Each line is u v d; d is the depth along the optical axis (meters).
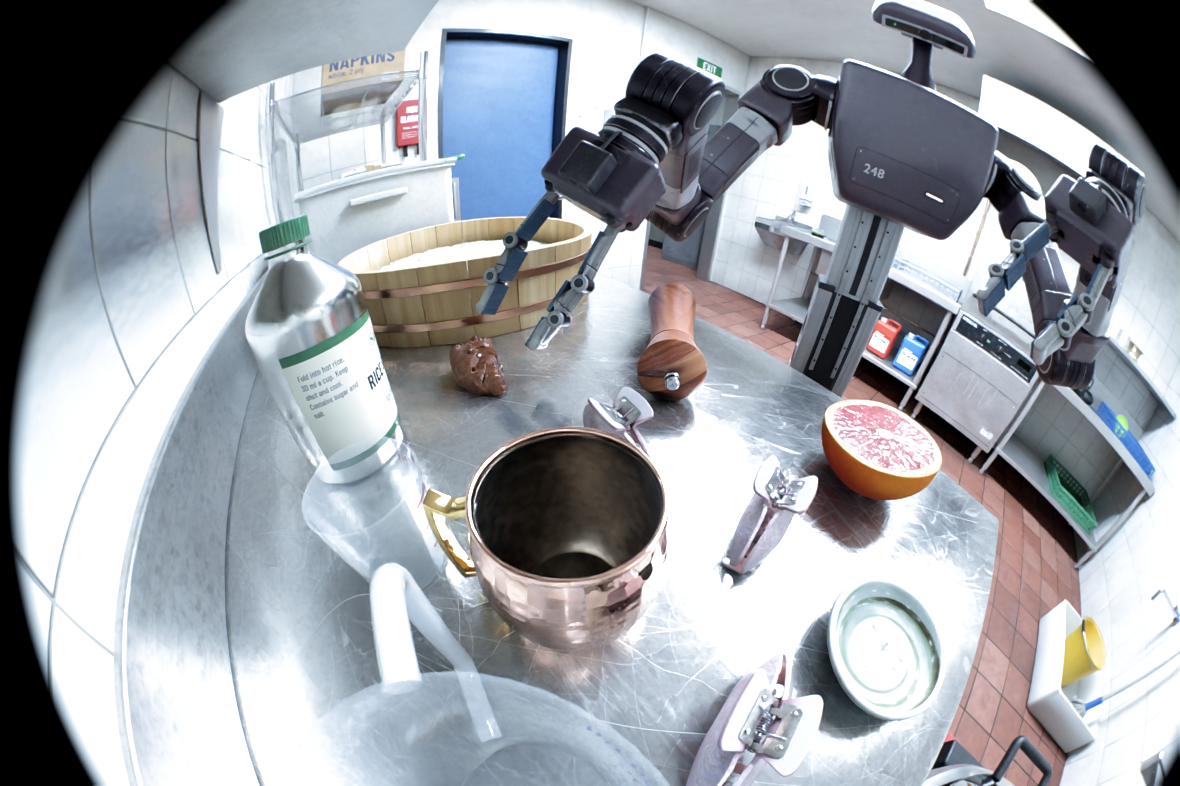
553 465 0.189
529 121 1.685
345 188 0.430
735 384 0.395
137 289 0.082
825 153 2.084
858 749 0.145
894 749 0.141
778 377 0.421
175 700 0.059
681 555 0.235
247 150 0.287
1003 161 0.235
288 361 0.161
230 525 0.195
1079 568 1.209
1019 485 1.780
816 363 0.826
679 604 0.210
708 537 0.246
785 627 0.202
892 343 2.107
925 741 0.141
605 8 1.135
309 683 0.139
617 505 0.206
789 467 0.305
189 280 0.178
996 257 1.176
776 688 0.174
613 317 0.498
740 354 0.453
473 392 0.342
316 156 0.989
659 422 0.332
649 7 1.218
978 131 0.221
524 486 0.190
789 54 1.596
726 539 0.246
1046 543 1.383
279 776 0.093
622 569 0.119
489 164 1.764
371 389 0.225
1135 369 0.683
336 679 0.146
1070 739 0.464
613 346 0.432
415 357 0.388
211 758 0.060
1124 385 0.875
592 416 0.284
